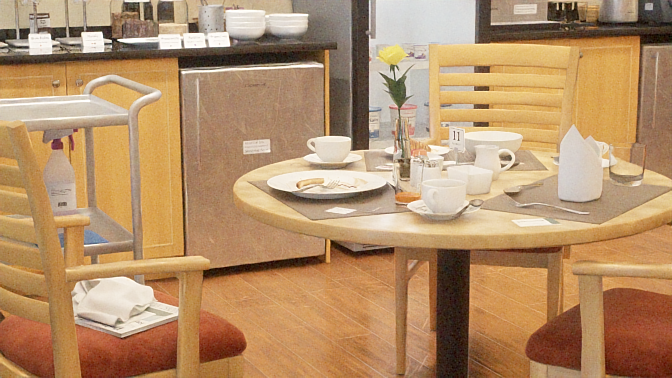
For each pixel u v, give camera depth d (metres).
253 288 4.545
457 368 2.880
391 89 2.813
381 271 4.771
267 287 4.557
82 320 2.551
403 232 2.337
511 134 3.175
